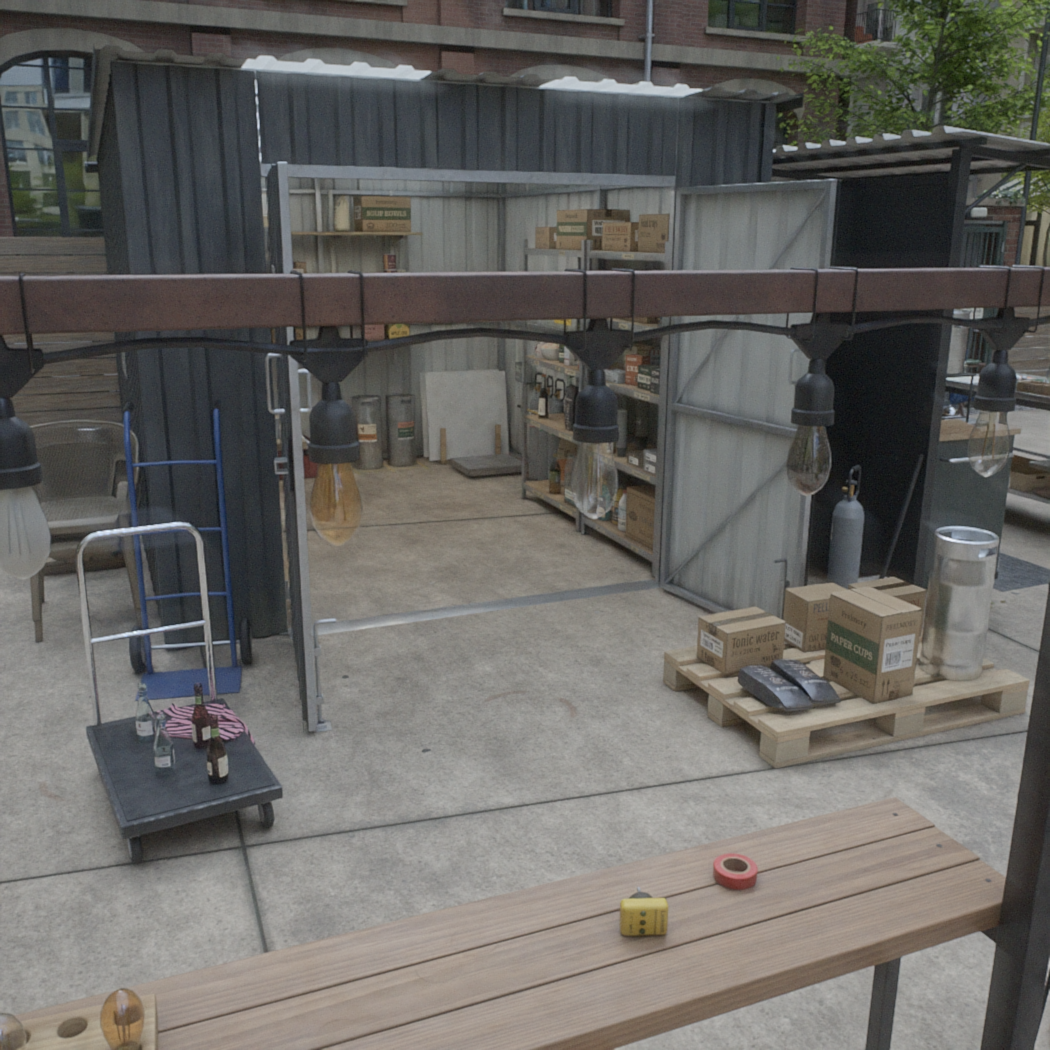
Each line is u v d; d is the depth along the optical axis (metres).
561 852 3.206
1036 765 1.353
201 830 3.312
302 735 3.942
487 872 3.104
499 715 4.116
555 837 3.286
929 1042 2.460
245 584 4.792
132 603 5.330
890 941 1.363
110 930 2.836
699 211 4.973
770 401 4.731
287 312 0.823
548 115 4.775
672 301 0.953
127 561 4.897
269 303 0.816
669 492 5.405
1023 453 9.163
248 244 4.428
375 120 4.502
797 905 1.425
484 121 4.685
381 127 4.508
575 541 6.454
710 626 4.207
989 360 11.466
